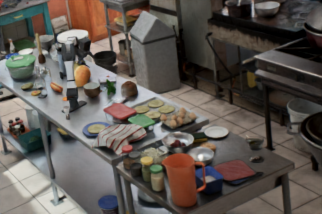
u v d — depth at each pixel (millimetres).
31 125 5646
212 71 6672
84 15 8179
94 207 4314
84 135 3920
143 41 6132
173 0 6302
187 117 3850
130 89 4332
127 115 3919
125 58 7025
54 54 5297
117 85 4573
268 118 4948
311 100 4473
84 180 4659
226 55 6079
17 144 5396
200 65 6881
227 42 5698
